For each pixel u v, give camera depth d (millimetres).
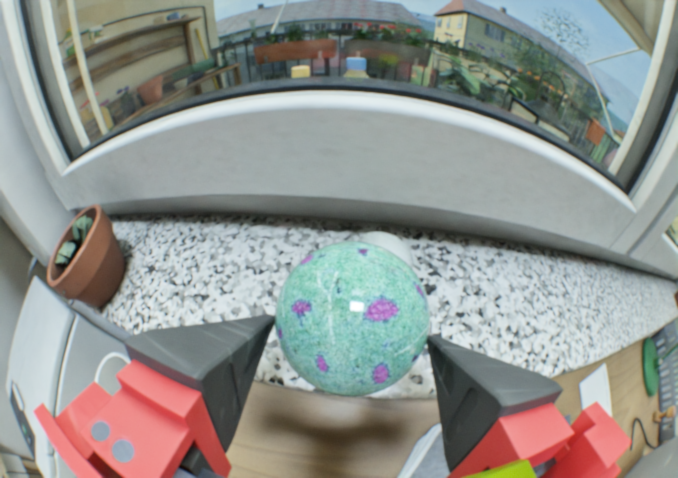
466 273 170
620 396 126
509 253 182
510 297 156
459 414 54
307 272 78
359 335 65
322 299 69
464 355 70
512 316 146
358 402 210
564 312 143
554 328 136
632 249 126
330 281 72
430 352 88
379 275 73
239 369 59
